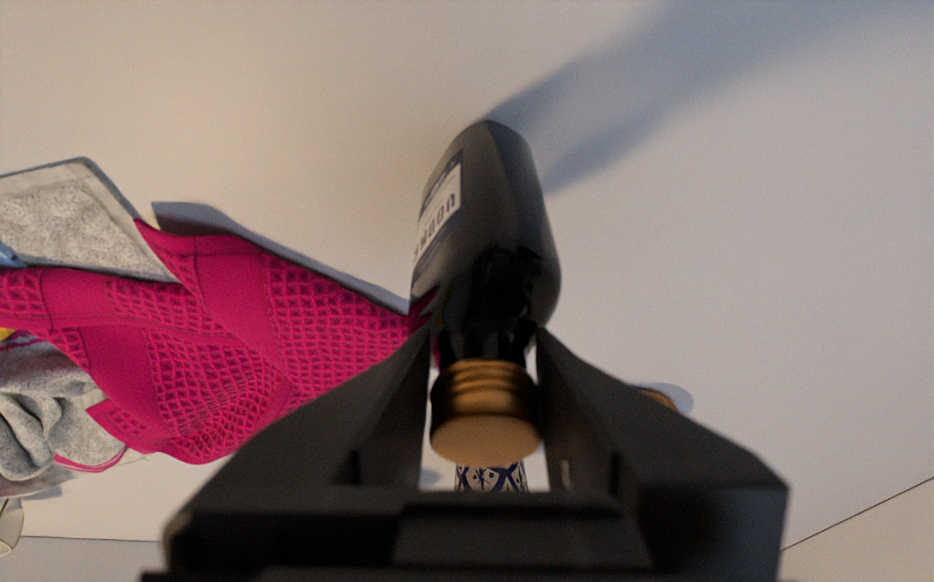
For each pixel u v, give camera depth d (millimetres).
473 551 50
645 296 277
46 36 175
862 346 313
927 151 211
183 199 226
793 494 494
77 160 210
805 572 595
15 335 292
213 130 201
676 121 200
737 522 60
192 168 214
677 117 199
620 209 232
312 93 190
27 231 235
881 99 194
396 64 183
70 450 336
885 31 175
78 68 183
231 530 56
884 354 320
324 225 238
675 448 68
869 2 169
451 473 451
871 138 206
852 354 319
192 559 59
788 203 231
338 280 266
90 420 334
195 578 55
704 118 199
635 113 197
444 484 469
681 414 78
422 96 192
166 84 187
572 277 265
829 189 225
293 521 55
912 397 359
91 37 175
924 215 236
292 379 299
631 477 63
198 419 324
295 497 58
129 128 201
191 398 304
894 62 183
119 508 509
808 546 594
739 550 61
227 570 57
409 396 106
